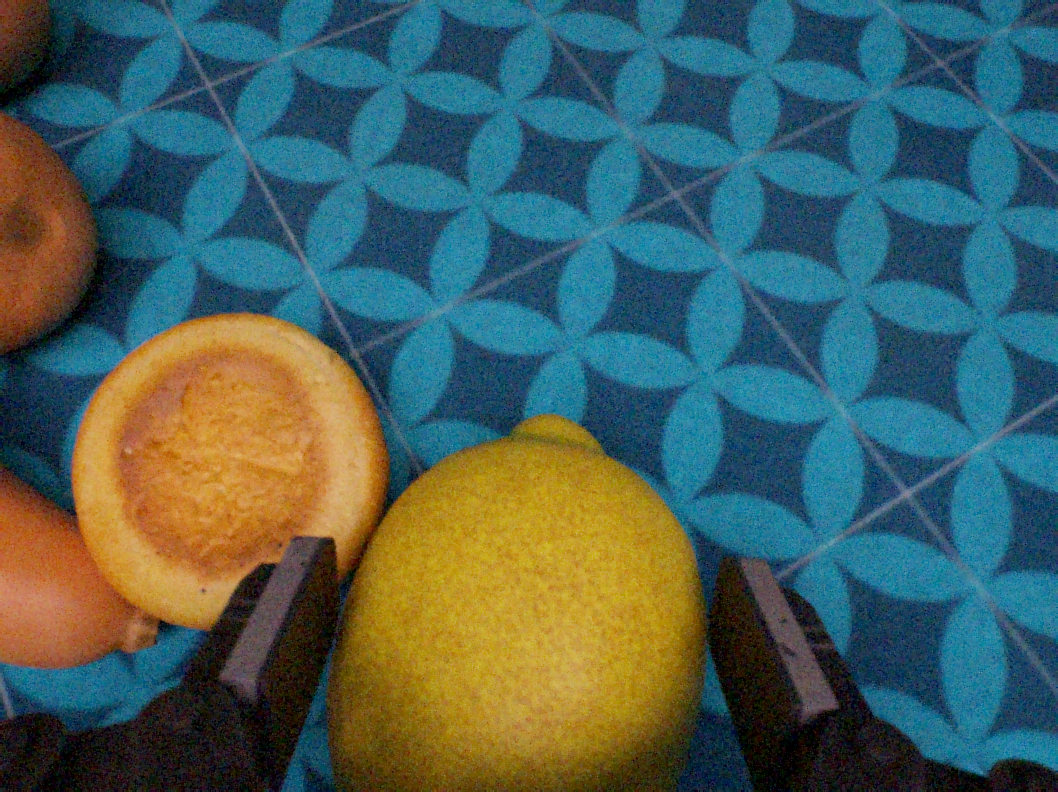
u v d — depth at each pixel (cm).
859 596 19.0
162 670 17.9
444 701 11.3
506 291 21.9
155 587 15.5
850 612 18.8
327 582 12.8
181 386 16.5
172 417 16.4
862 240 22.8
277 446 16.6
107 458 15.9
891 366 21.3
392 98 24.3
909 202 23.4
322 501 16.2
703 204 23.1
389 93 24.4
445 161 23.5
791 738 10.0
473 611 11.8
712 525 19.5
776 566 19.2
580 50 25.3
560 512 12.7
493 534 12.5
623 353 21.3
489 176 23.3
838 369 21.2
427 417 20.4
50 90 24.1
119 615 16.6
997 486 20.1
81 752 9.0
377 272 22.0
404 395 20.6
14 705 17.6
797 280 22.2
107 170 23.1
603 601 12.0
